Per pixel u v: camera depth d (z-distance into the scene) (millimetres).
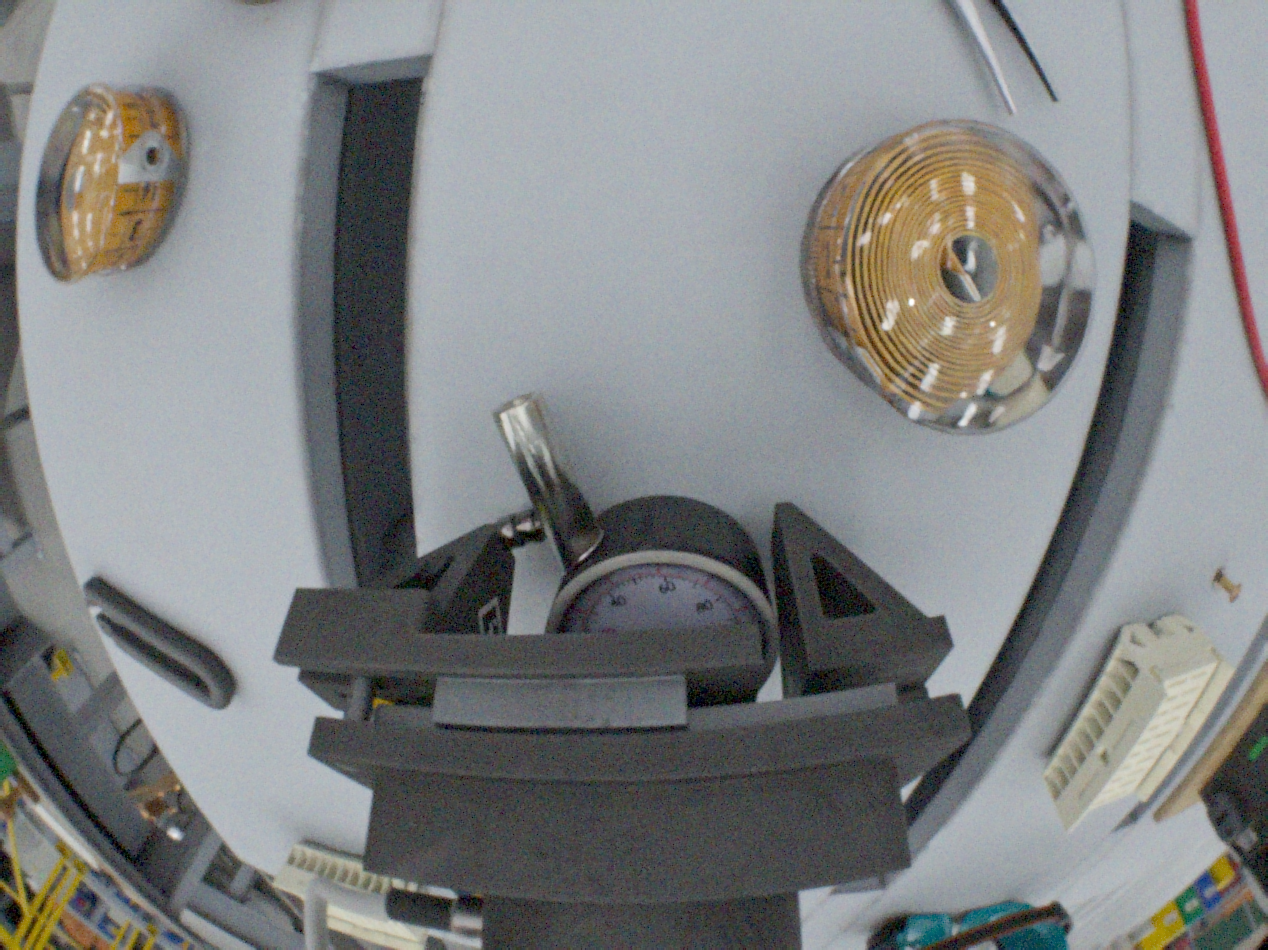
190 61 104
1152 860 268
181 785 1338
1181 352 116
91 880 1153
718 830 65
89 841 322
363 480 382
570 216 122
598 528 132
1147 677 126
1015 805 198
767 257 122
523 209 122
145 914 1880
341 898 82
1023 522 142
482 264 127
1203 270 105
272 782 229
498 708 81
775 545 138
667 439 140
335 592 96
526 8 103
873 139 109
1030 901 261
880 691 80
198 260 129
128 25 94
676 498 143
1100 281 113
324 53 107
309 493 156
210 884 2654
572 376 136
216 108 111
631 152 116
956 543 146
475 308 132
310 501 157
